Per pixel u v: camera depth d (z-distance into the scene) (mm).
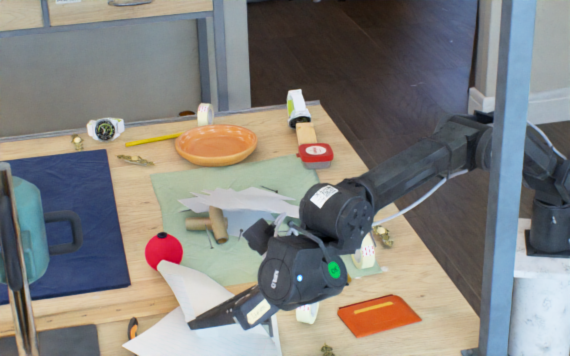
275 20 5602
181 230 1766
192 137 2075
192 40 3791
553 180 1620
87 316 1529
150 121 2178
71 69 3726
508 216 1299
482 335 1393
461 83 4720
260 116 2199
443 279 1610
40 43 3658
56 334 1486
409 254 1679
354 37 5322
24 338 1312
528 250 1681
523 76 1218
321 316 1528
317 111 2215
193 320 1402
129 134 2132
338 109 4484
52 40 3664
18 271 1228
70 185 1914
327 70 4909
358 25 5493
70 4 3179
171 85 3845
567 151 4055
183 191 1896
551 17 4116
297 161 1997
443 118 1433
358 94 4631
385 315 1514
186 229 1758
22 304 1291
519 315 1736
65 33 3665
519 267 1645
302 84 4756
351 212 1215
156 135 2124
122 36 3720
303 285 1198
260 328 1410
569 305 1711
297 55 5103
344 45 5217
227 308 1328
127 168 1989
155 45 3765
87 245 1716
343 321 1510
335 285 1252
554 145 4106
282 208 1786
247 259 1676
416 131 4258
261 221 1303
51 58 3691
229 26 3803
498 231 1305
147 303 1556
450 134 1383
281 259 1199
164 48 3778
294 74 4872
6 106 3725
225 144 2052
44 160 2013
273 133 2119
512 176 1274
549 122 4306
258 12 5735
